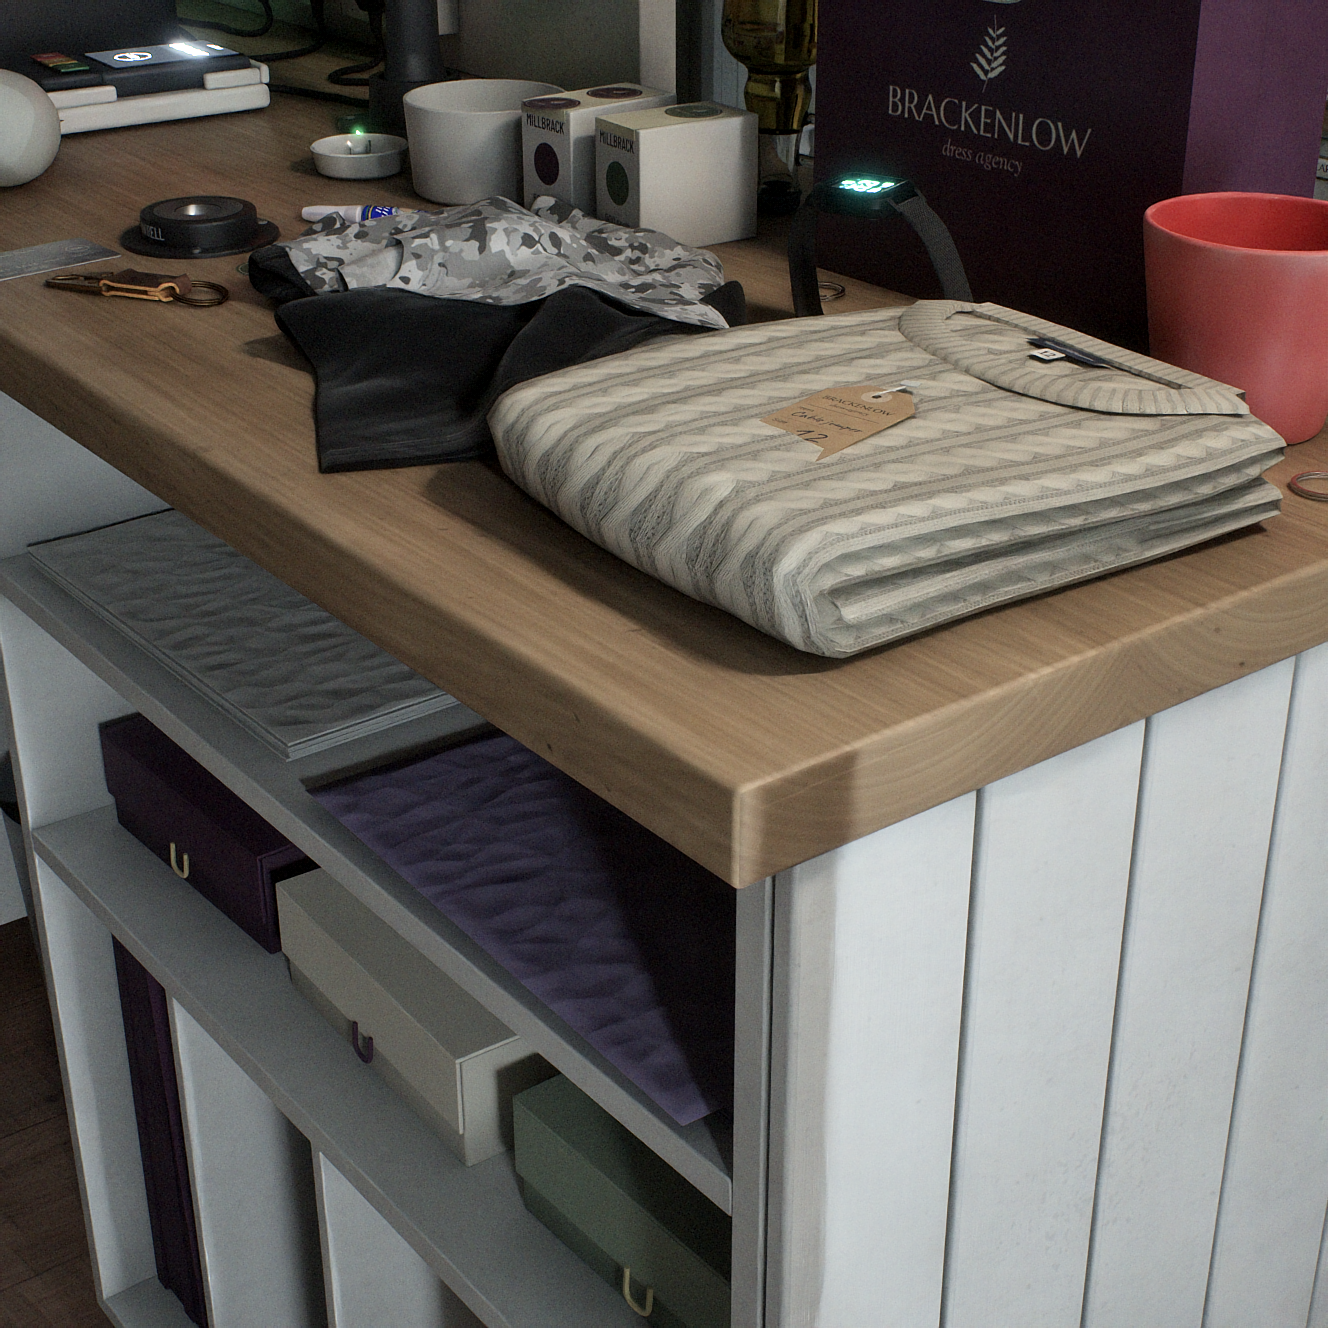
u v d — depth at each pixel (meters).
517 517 0.907
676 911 0.986
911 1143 0.838
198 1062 1.377
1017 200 1.115
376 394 1.023
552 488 0.864
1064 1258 0.941
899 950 0.789
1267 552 0.871
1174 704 0.832
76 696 1.448
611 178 1.274
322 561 0.902
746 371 0.920
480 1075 1.123
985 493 0.801
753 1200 0.819
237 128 1.592
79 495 1.397
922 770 0.750
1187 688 0.832
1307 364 0.952
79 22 1.707
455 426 0.989
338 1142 1.162
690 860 1.025
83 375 1.078
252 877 1.303
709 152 1.268
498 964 0.963
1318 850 0.951
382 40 1.785
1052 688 0.779
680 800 0.726
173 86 1.601
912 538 0.787
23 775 1.445
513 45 1.710
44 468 1.375
